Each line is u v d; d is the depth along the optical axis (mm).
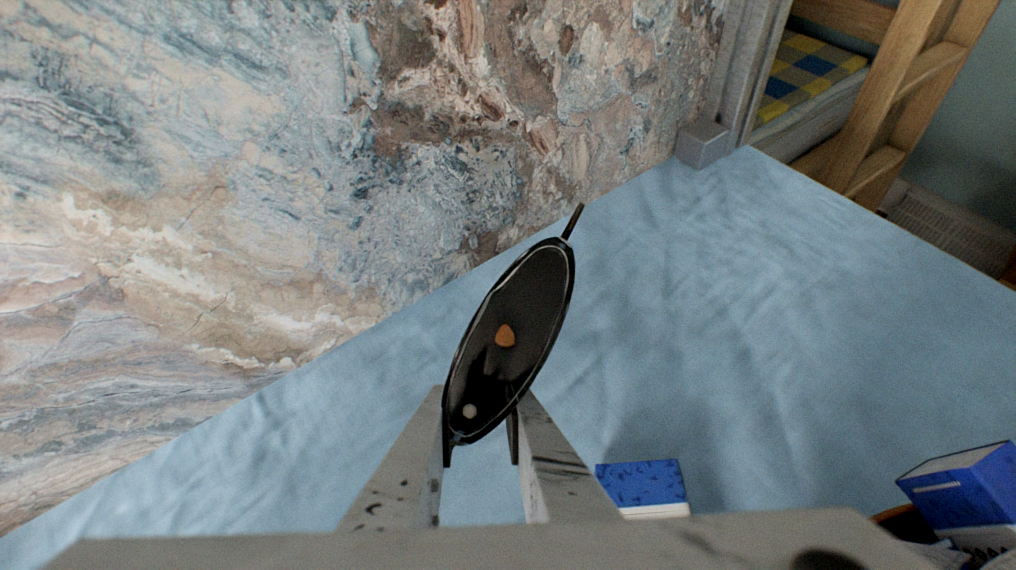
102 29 222
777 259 464
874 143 1340
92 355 310
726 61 500
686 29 456
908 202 1428
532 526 51
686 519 52
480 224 450
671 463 327
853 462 343
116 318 305
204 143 277
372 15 289
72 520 352
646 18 418
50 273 268
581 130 454
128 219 276
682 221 503
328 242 365
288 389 410
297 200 331
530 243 498
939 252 456
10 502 335
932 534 271
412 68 323
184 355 350
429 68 330
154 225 286
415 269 435
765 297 437
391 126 339
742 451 354
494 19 336
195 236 305
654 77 470
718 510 330
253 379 401
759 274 454
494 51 351
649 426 370
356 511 84
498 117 389
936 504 226
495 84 369
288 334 394
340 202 351
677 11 435
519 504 341
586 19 382
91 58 226
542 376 403
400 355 424
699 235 490
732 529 50
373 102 321
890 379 380
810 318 420
